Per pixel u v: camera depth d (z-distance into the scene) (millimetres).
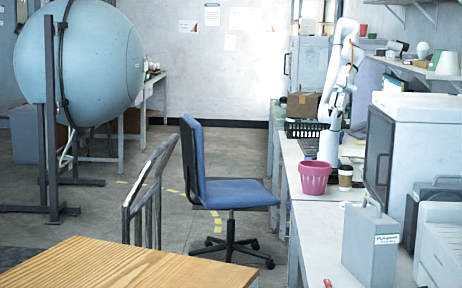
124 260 1692
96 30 4247
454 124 1861
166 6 8028
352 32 2834
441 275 1436
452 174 1891
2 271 2762
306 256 1847
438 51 2529
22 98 8550
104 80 4278
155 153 2328
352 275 1716
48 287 1509
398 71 3836
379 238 1585
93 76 4231
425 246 1578
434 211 1598
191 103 8271
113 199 4887
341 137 3558
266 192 3560
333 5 7022
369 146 2288
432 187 1835
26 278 1557
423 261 1590
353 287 1637
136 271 1621
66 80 4202
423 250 1595
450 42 2821
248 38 8065
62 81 4194
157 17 8061
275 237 4132
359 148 3474
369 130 2290
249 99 8226
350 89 2524
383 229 1583
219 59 8136
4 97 8559
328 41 5405
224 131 8007
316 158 3032
